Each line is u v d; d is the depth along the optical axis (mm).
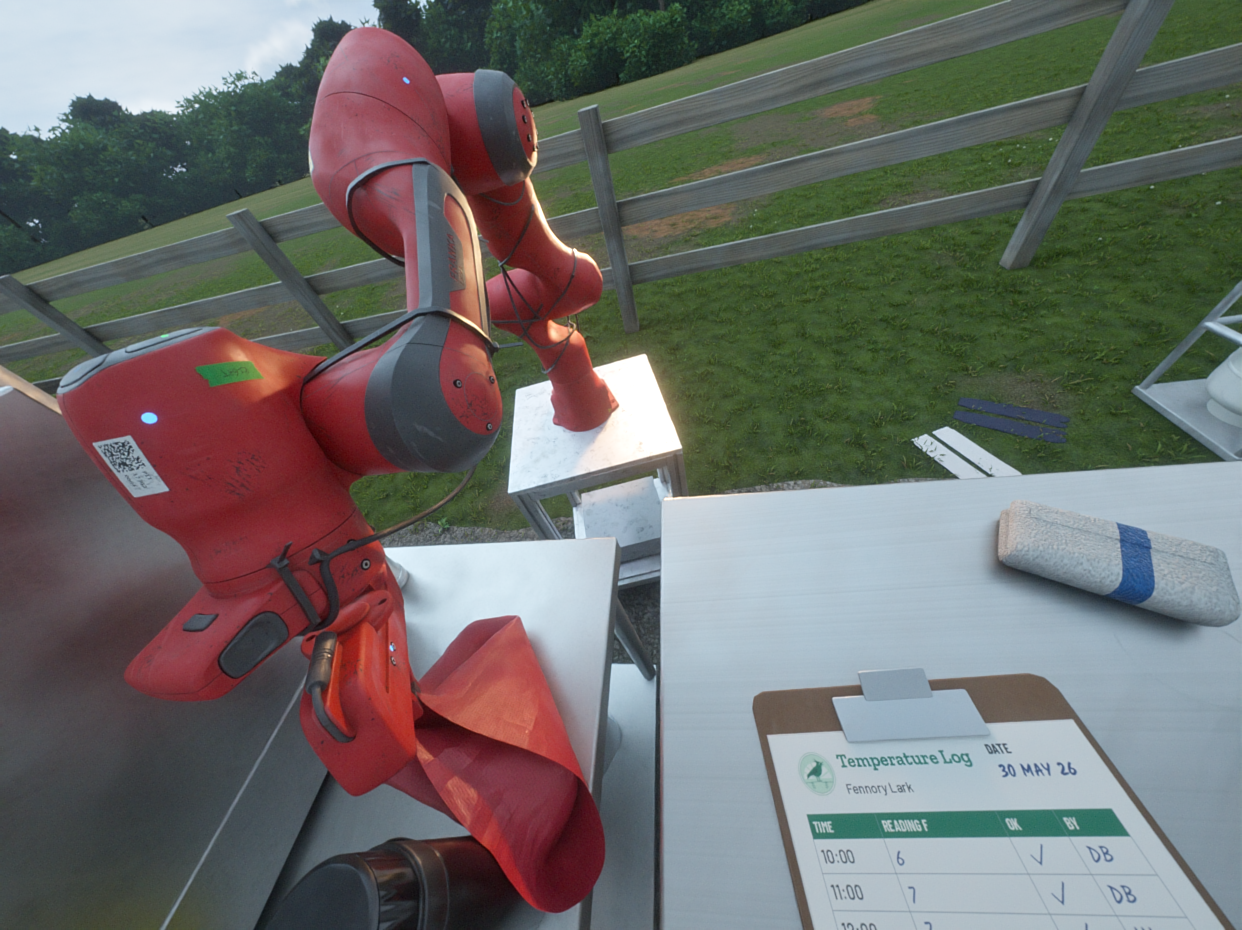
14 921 244
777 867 264
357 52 319
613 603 527
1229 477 368
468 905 235
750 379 2087
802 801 279
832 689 320
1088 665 299
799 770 290
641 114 1953
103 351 3340
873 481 1503
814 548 409
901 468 1523
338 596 244
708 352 2369
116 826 286
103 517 291
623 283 2495
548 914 334
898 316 2179
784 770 292
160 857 306
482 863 264
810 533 421
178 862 315
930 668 319
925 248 2632
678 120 1959
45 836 257
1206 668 284
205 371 198
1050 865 237
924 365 1882
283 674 400
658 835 966
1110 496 380
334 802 426
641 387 1050
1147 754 263
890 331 2116
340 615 295
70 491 277
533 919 310
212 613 218
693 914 258
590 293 752
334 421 252
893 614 351
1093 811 248
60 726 265
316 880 194
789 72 1804
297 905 189
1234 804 242
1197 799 246
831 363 2044
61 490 274
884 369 1924
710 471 1726
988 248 2458
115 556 295
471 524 1828
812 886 251
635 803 830
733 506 466
